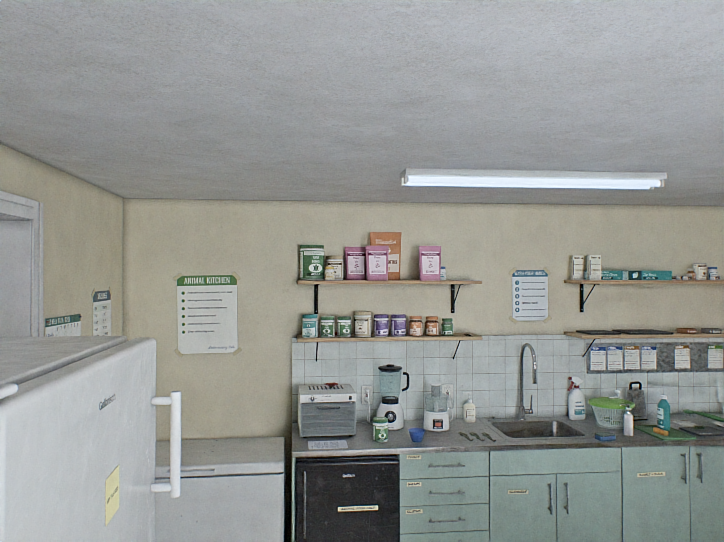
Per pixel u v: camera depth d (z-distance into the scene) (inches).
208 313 148.44
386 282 143.43
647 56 51.32
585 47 49.19
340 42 47.97
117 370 42.58
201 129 76.73
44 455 30.27
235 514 125.45
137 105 65.96
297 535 125.63
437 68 54.01
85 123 73.93
